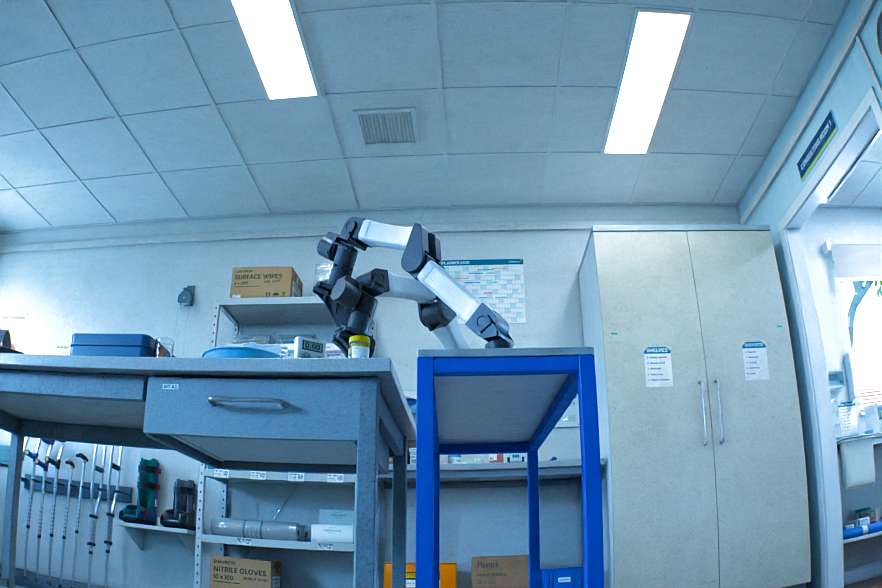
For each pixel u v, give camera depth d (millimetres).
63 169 3998
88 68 3138
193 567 3721
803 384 3373
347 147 3896
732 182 4120
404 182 4244
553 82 3339
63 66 3098
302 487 3881
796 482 3072
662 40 2975
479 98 3479
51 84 3219
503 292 4256
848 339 3969
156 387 1467
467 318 1552
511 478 3693
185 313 4366
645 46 3025
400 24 2983
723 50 3007
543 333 4136
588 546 1169
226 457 1786
